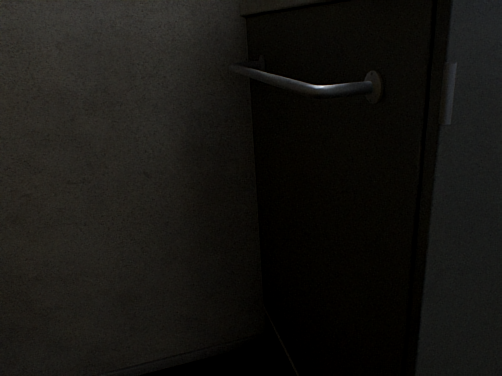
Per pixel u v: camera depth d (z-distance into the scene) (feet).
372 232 1.598
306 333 2.594
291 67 2.155
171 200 3.223
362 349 1.843
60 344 3.355
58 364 3.409
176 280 3.462
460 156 1.213
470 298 1.424
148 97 2.928
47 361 3.372
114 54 2.779
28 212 2.953
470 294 1.417
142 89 2.900
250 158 3.293
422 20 1.149
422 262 1.328
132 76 2.854
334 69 1.696
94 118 2.873
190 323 3.638
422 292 1.355
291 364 3.057
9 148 2.785
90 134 2.900
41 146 2.837
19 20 2.568
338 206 1.859
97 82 2.805
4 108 2.701
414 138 1.262
